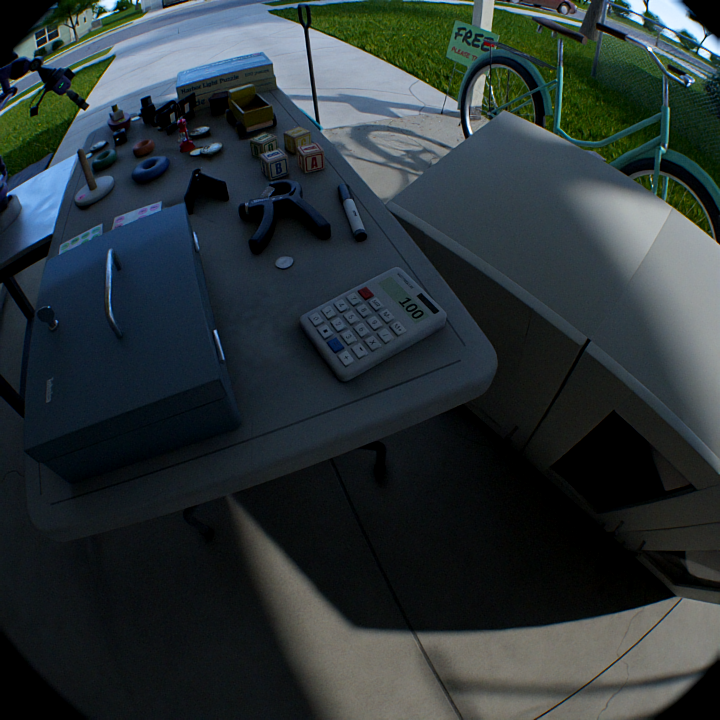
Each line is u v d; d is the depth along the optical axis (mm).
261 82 979
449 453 1196
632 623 838
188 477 392
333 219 629
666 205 563
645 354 485
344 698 779
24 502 1007
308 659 844
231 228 620
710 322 473
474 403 1196
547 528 1050
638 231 557
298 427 430
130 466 393
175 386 348
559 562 986
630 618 850
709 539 503
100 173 780
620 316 514
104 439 343
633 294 521
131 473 389
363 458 1187
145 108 879
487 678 802
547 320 537
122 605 873
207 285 548
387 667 836
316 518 1080
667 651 749
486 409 1148
